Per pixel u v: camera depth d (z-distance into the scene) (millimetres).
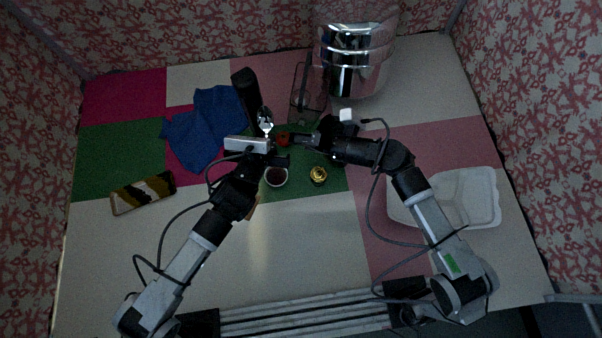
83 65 1186
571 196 829
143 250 987
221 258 974
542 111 879
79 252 988
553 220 905
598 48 707
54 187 994
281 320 881
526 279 937
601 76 703
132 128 1146
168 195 1033
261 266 963
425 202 539
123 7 983
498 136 1096
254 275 954
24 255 865
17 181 872
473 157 1083
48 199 980
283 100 1179
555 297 903
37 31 990
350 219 1011
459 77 1204
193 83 1214
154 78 1226
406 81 1201
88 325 911
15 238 835
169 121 1145
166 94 1198
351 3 905
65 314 923
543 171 913
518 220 1001
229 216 553
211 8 1048
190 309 922
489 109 1115
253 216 1020
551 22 813
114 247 991
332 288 937
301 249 980
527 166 974
